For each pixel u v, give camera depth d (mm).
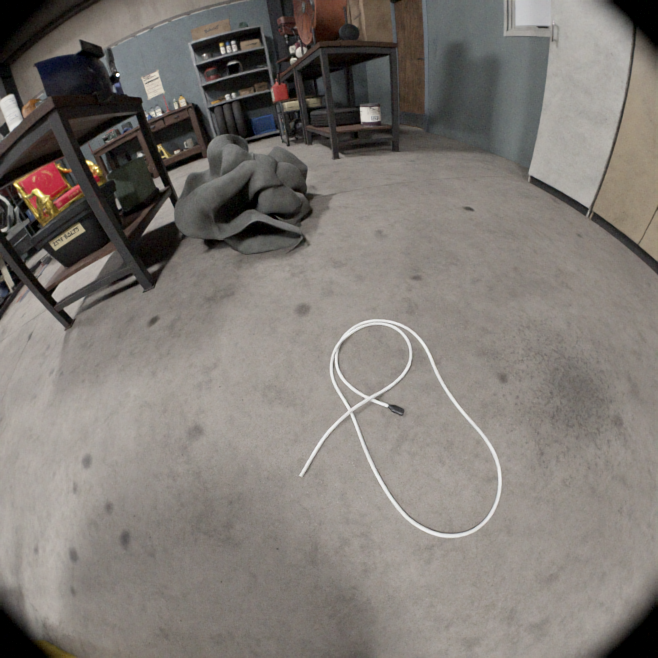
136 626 188
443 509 336
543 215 939
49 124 315
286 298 714
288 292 730
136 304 817
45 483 366
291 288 740
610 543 183
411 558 292
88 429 487
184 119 2590
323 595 266
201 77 2457
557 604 157
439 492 356
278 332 635
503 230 851
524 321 557
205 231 830
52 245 625
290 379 543
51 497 343
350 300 678
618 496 233
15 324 1017
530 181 1250
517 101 1258
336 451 432
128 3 1059
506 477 344
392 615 230
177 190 1940
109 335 726
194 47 2011
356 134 2321
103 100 492
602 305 544
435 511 336
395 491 371
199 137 2860
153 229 1336
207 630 213
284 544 329
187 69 2281
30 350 768
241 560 310
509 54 1018
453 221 913
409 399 480
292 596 267
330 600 260
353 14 976
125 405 533
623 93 354
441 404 462
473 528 300
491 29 970
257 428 476
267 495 388
